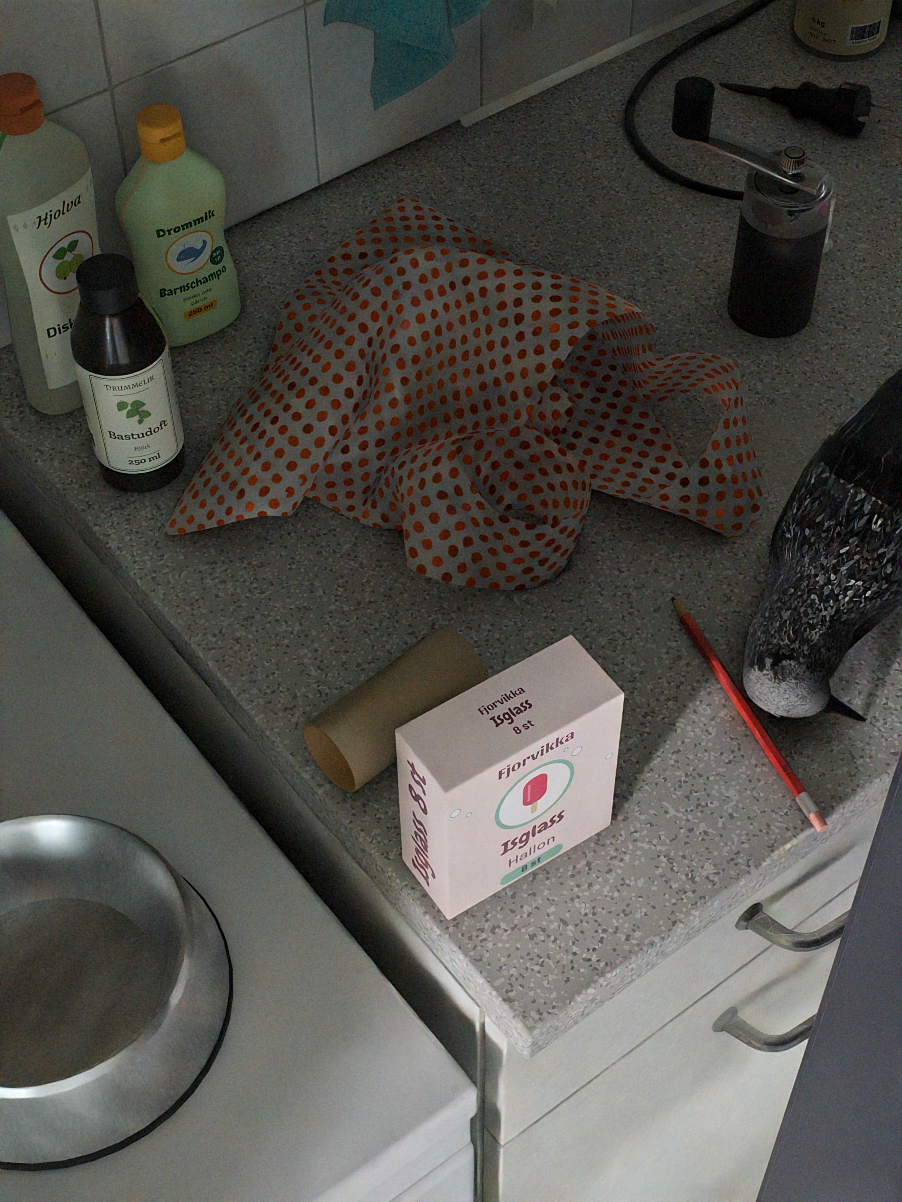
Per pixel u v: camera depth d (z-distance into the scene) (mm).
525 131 1372
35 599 1150
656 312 1242
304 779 1006
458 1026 996
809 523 1019
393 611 1078
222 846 1034
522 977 925
